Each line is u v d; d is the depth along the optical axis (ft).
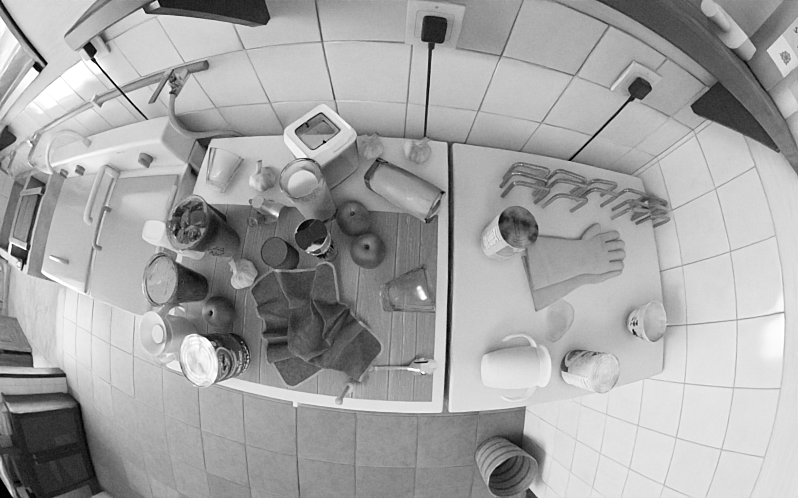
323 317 1.415
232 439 3.348
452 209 1.831
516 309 1.628
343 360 1.445
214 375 1.049
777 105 0.428
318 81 1.521
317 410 3.703
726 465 0.557
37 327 2.782
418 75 1.484
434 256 1.683
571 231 1.811
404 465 3.533
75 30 0.192
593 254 1.717
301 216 1.690
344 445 3.564
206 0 0.547
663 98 1.235
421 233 1.717
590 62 1.179
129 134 1.347
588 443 2.229
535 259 1.672
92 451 2.270
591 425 2.294
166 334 1.074
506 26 1.085
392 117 1.883
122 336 3.519
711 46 0.283
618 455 1.720
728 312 1.048
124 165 1.570
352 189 1.770
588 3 0.842
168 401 3.339
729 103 0.817
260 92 1.562
